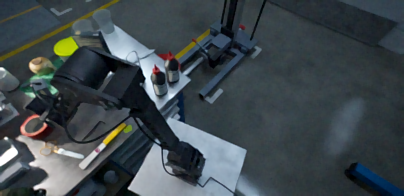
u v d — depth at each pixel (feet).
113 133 2.768
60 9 9.044
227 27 6.990
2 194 2.082
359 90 6.961
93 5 9.279
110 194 4.512
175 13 9.099
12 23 8.247
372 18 7.581
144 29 8.453
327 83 7.100
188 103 6.522
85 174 2.513
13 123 2.867
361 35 8.152
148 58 3.605
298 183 5.263
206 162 2.498
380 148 5.845
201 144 2.623
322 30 8.677
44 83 2.206
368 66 7.579
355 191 5.201
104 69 1.139
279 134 6.002
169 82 3.305
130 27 8.503
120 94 1.007
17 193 2.135
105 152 2.668
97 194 4.217
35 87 2.184
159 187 2.329
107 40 3.836
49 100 2.154
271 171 5.412
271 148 5.761
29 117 2.922
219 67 7.391
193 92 6.760
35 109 2.049
